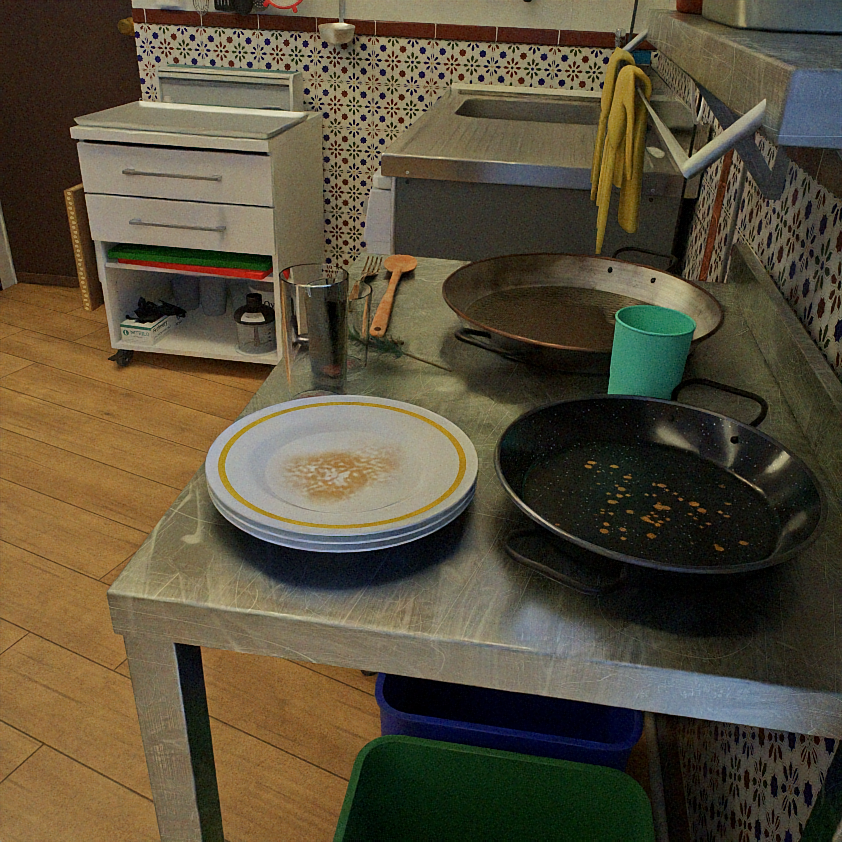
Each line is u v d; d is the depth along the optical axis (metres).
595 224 1.738
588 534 0.639
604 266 1.140
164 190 2.466
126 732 1.488
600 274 1.140
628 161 0.749
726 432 0.738
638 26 2.589
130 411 2.539
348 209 3.011
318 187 2.900
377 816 1.005
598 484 0.702
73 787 1.385
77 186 2.564
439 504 0.614
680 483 0.709
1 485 2.161
